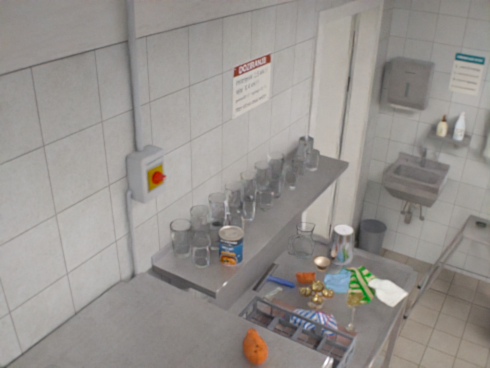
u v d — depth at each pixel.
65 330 1.388
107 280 1.561
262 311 2.285
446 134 3.582
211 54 1.713
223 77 1.819
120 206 1.521
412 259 4.156
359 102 3.467
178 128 1.669
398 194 3.715
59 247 1.343
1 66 1.053
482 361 3.152
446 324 3.466
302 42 2.315
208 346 1.328
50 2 1.113
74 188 1.334
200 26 1.615
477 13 3.171
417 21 3.405
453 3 3.228
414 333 3.388
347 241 2.567
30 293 1.293
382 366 2.911
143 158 1.455
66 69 1.200
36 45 1.115
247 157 2.155
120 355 1.289
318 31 2.402
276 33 2.073
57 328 1.418
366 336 2.192
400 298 2.393
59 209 1.307
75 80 1.235
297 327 2.201
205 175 1.899
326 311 2.334
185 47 1.579
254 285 2.494
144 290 1.524
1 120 1.082
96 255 1.485
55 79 1.180
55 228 1.312
